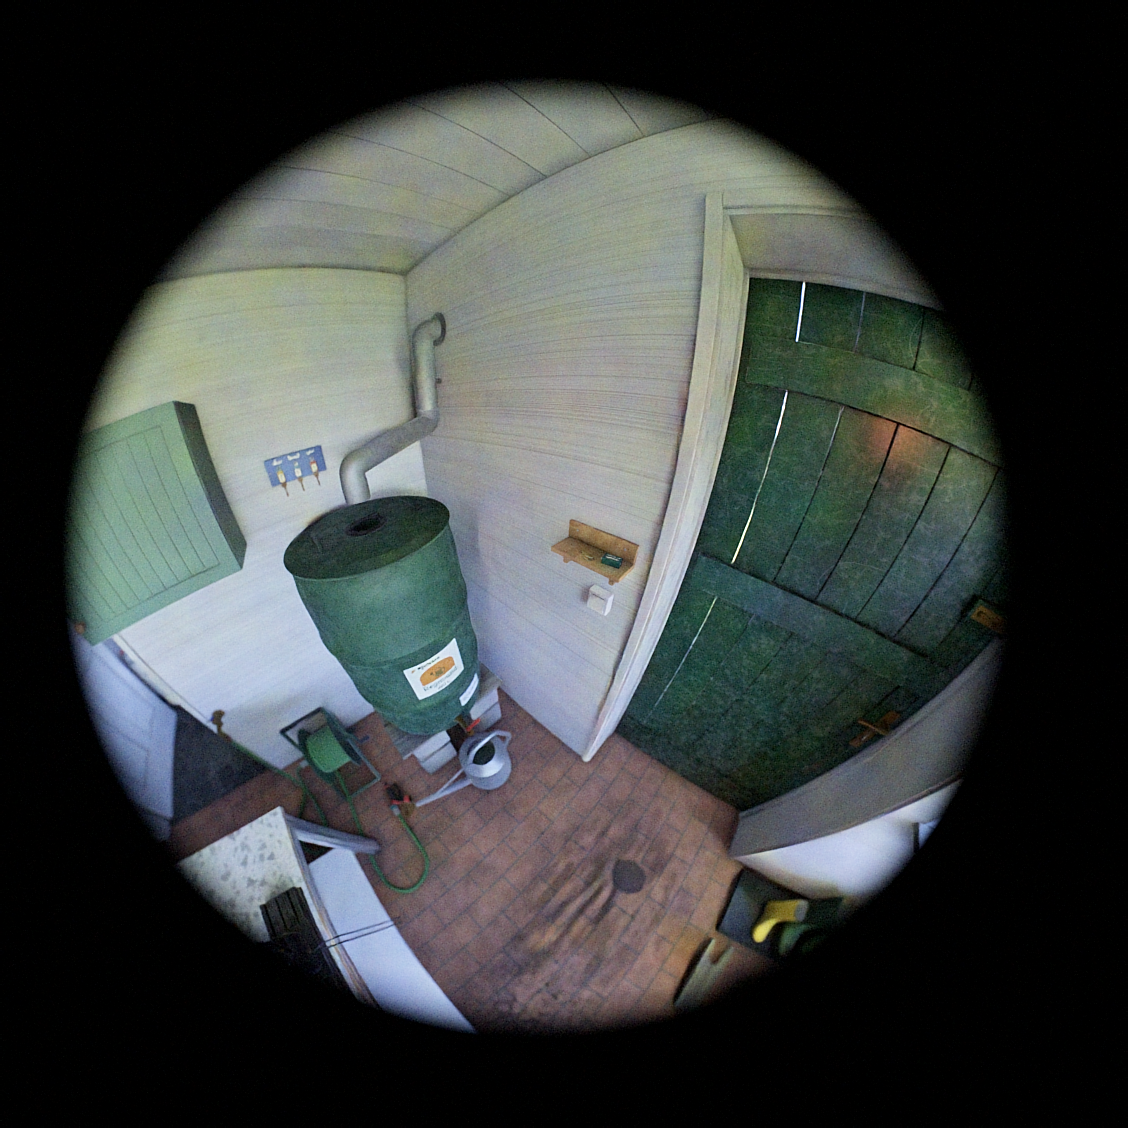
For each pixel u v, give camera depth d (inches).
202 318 14.13
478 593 51.84
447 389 33.91
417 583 27.15
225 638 28.82
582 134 7.87
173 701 40.90
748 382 18.57
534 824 40.30
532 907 27.64
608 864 33.55
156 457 12.97
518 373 25.09
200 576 19.61
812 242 7.53
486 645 60.66
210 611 26.32
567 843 37.23
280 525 32.18
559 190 12.95
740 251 11.56
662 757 48.14
